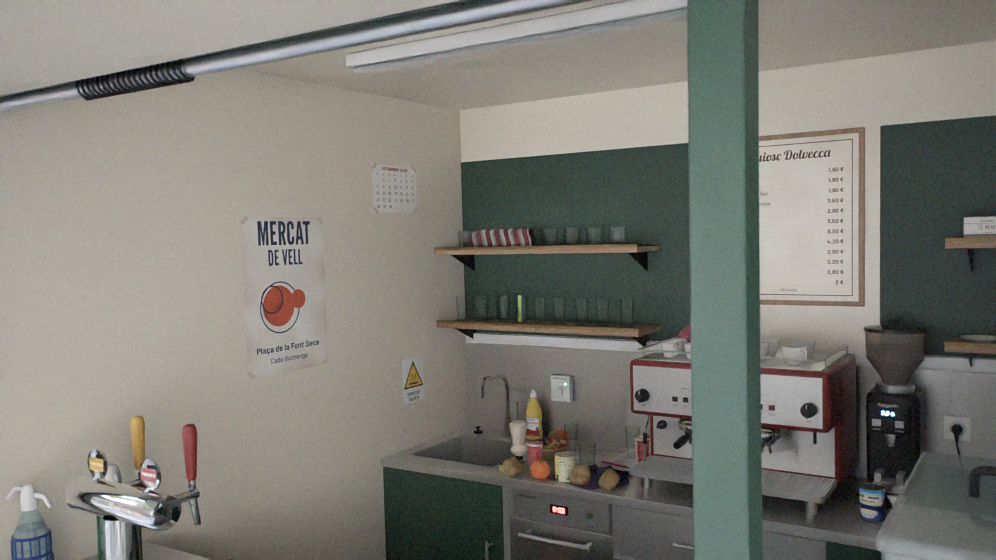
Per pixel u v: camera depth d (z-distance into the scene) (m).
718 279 0.871
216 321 2.891
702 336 0.884
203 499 2.856
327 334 3.337
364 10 1.015
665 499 2.956
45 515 2.411
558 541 3.145
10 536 2.332
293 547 3.200
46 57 1.109
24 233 2.352
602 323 3.713
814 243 3.205
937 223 2.988
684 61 3.047
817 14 2.435
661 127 3.519
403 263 3.728
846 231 3.140
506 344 4.010
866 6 2.365
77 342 2.481
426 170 3.860
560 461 3.170
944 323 2.997
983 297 2.927
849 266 3.143
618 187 3.640
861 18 2.500
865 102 3.090
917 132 3.004
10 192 2.320
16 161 2.333
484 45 2.477
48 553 2.228
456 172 4.056
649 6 2.185
